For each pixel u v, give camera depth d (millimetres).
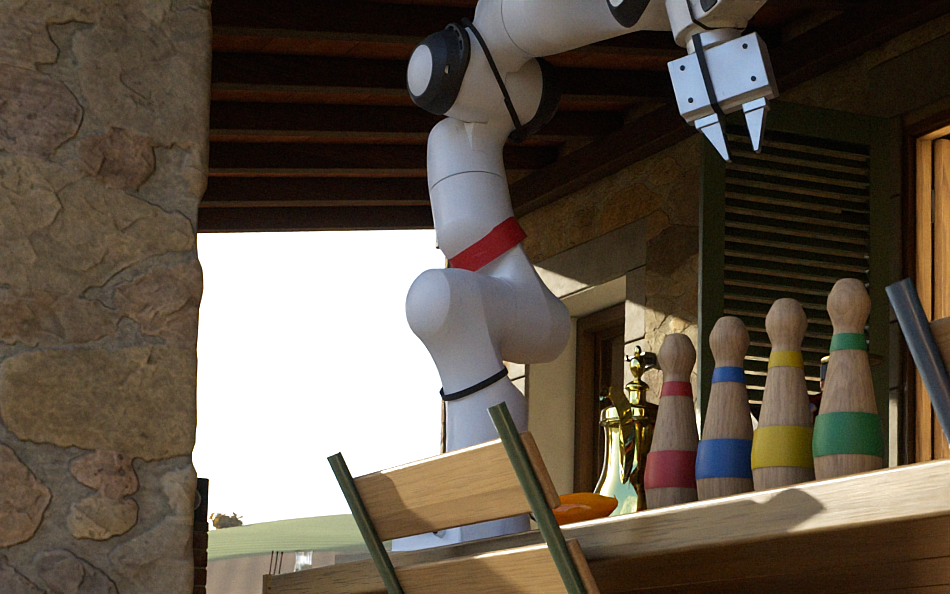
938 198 5855
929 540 1495
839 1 5880
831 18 6195
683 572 1838
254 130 6437
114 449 2634
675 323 6910
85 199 2639
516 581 1826
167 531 2671
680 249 6906
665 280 7003
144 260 2684
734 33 2042
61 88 2629
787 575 1861
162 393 2681
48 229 2605
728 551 1610
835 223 6104
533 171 7759
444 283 2321
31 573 2561
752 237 5534
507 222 2431
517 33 2305
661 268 7018
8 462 2548
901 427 5773
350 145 7241
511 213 2453
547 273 7806
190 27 2744
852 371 1663
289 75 5932
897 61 5881
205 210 8013
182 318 2710
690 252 6851
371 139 7217
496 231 2415
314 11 5403
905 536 1466
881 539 1491
